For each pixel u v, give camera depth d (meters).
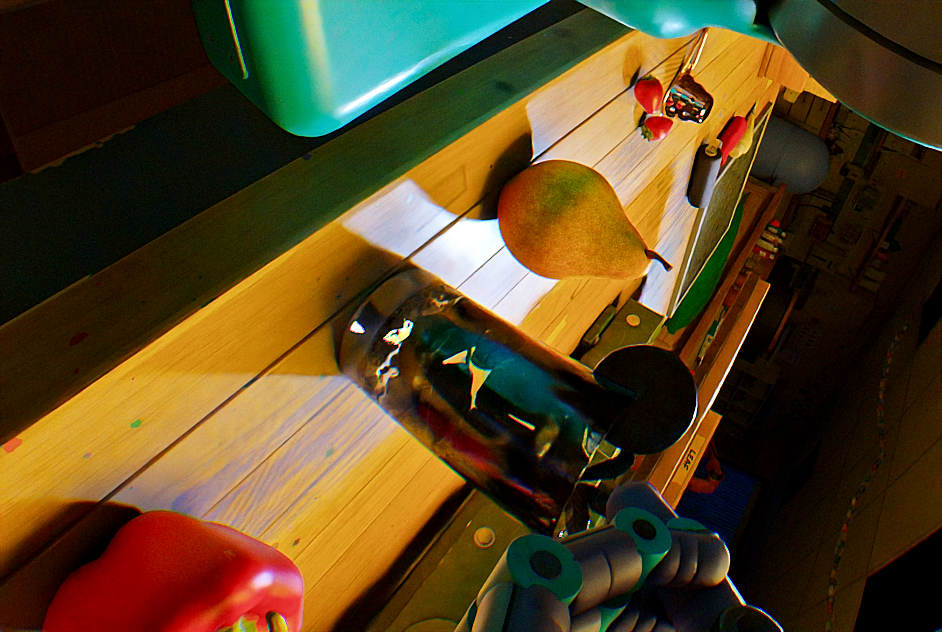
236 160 0.240
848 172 5.519
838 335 6.419
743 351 4.275
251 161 0.244
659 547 0.097
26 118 0.303
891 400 4.141
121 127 0.392
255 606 0.122
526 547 0.079
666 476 0.515
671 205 0.741
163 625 0.092
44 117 0.318
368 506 0.277
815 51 0.136
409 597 0.316
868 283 5.823
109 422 0.113
